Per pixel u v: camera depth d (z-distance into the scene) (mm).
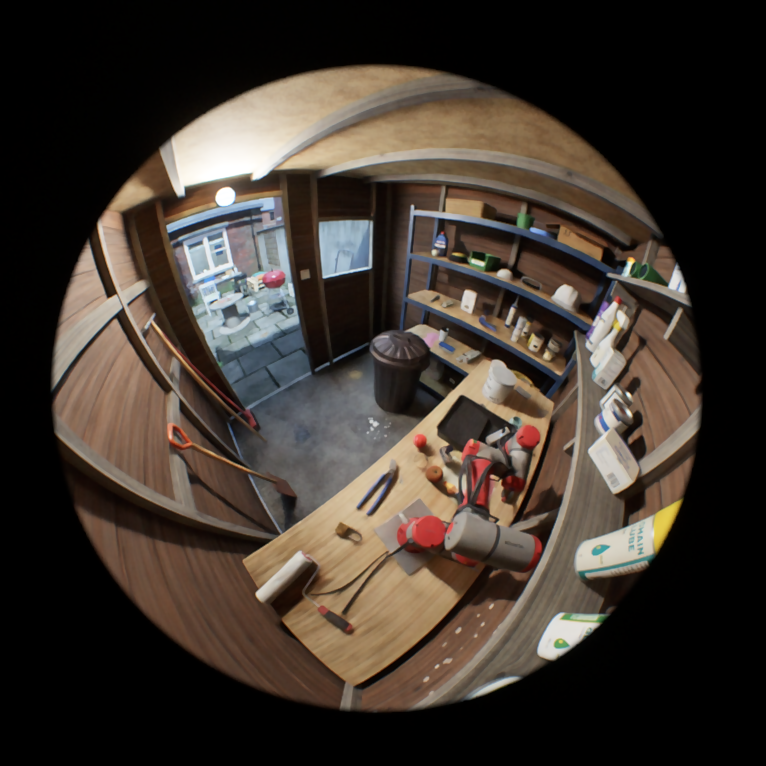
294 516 1276
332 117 247
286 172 880
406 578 467
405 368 1534
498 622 219
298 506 1336
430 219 1510
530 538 221
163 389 677
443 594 416
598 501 175
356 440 1794
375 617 368
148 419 453
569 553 135
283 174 876
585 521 160
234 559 464
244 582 400
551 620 75
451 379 2065
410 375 1649
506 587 326
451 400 1024
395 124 317
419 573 478
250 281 5032
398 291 2340
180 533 313
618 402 242
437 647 256
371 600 412
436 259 1323
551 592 105
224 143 243
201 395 1333
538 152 225
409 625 343
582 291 909
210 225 3719
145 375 530
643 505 116
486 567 513
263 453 1633
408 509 635
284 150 441
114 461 205
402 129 350
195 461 697
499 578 391
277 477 1357
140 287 548
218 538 478
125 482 194
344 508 642
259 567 447
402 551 528
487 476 355
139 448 336
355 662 237
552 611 85
